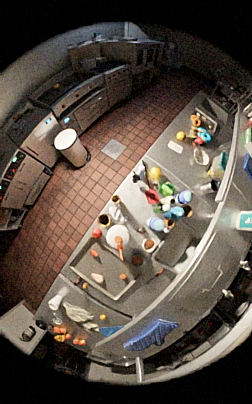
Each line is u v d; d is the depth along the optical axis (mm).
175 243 760
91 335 641
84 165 1740
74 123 1404
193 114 897
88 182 1722
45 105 868
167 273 736
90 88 1053
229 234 347
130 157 1772
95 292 713
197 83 2178
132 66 1092
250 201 364
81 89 981
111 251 728
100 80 1051
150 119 1870
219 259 327
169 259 747
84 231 1643
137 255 689
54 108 904
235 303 1071
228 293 379
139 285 725
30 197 1461
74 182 1721
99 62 990
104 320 677
